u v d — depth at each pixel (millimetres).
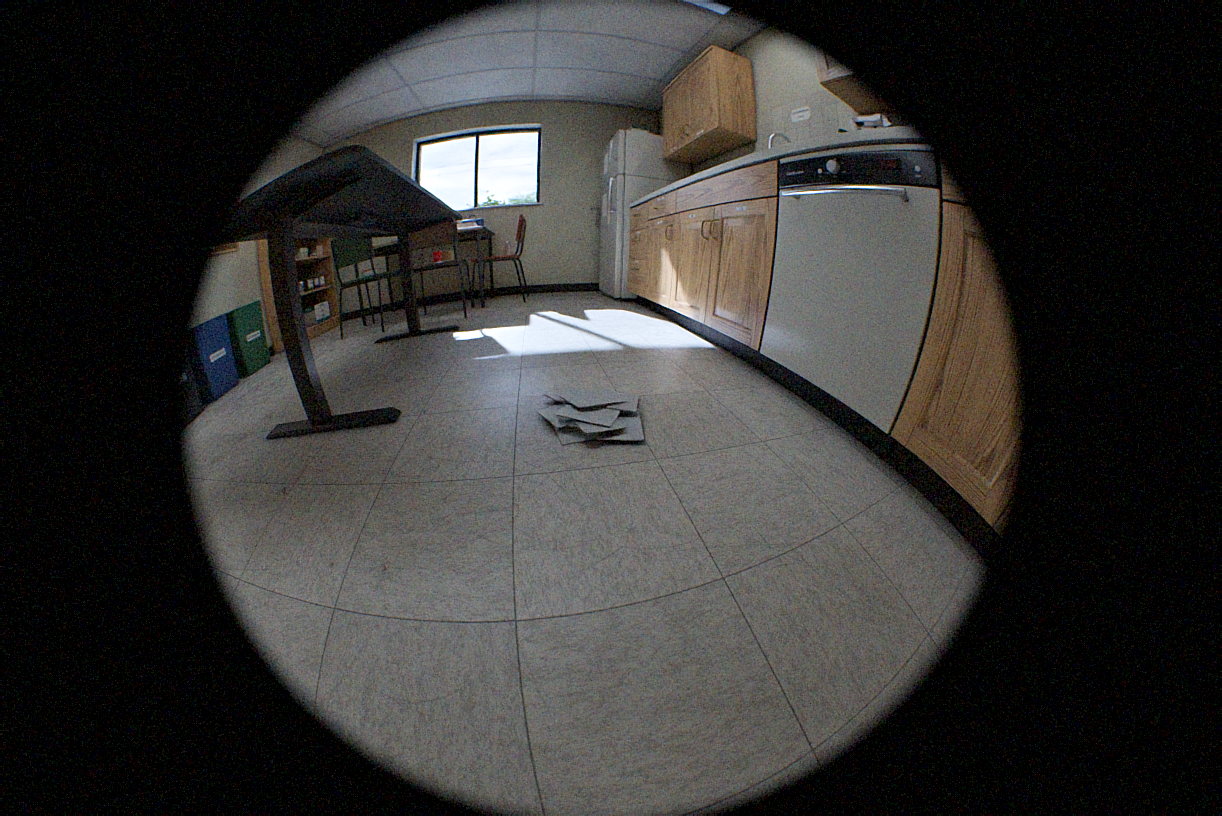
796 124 914
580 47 1152
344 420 690
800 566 375
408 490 515
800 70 639
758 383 1034
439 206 1032
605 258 2756
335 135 1406
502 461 619
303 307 2052
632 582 382
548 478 579
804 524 452
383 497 487
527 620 322
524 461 622
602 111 2251
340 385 979
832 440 695
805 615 297
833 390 708
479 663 258
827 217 584
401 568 360
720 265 1193
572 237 3001
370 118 1443
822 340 726
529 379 1009
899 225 372
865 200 438
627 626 321
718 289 1244
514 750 164
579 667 269
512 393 911
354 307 2707
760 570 382
